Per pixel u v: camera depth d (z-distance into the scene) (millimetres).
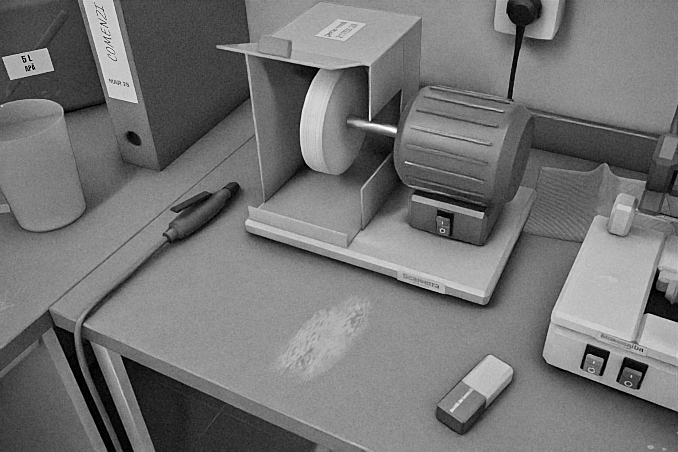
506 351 718
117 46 899
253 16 1165
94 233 902
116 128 1001
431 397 674
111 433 878
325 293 797
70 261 857
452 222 802
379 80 757
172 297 799
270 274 826
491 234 827
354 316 766
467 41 1003
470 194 755
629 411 653
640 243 717
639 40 887
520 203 876
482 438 635
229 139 1086
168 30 952
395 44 773
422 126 750
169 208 941
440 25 1009
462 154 733
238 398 692
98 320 773
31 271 844
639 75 913
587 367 649
